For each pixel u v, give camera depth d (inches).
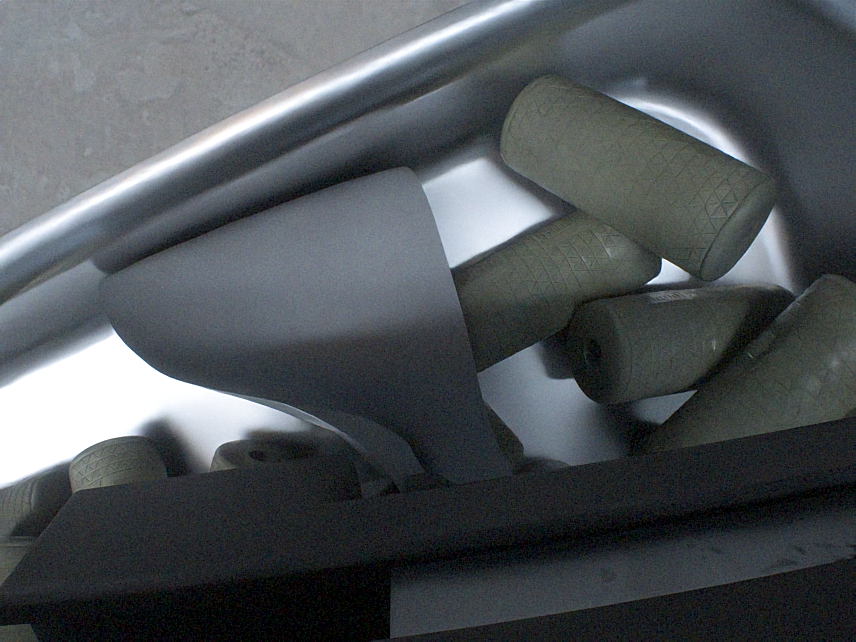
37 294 5.32
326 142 4.90
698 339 5.77
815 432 2.18
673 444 5.65
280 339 5.81
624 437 7.37
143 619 2.24
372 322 5.97
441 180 6.94
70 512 2.45
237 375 5.45
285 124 4.60
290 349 5.85
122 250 5.27
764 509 2.00
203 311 5.46
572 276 6.07
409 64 4.53
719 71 6.26
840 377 4.99
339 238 5.94
